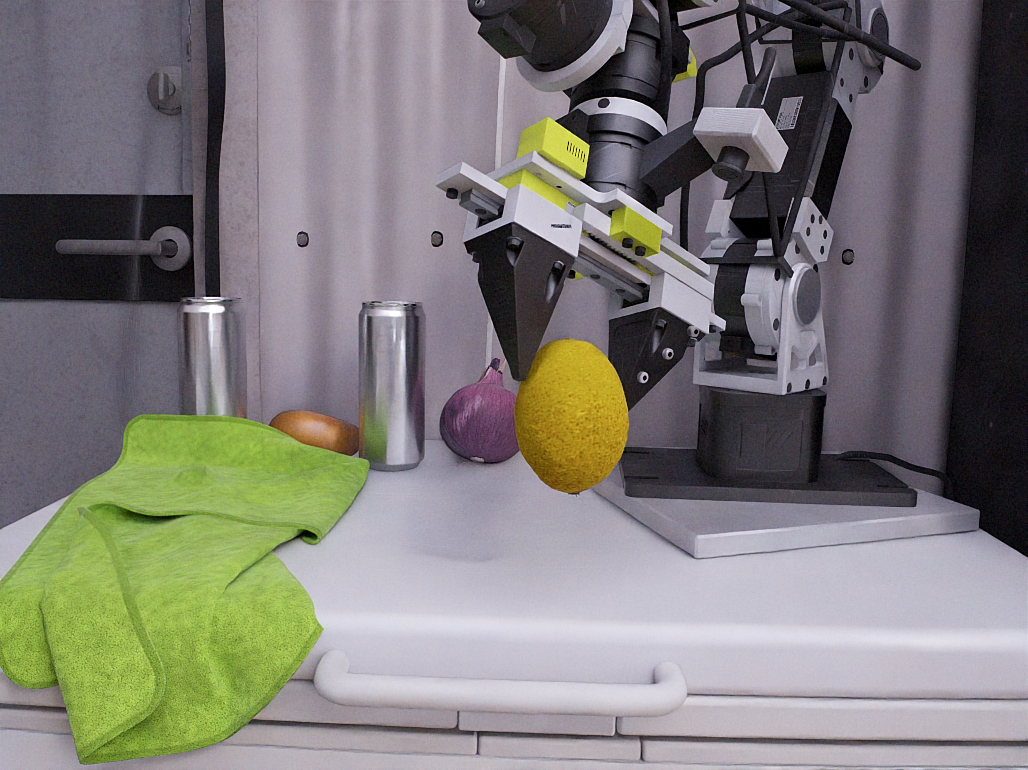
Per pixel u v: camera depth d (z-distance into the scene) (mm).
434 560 520
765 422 623
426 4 917
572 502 656
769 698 436
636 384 463
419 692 401
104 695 417
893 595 477
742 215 641
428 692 401
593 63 439
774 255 585
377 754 451
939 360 944
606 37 435
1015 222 795
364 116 939
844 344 960
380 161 944
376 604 451
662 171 448
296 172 950
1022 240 782
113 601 435
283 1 918
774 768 446
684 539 544
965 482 880
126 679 420
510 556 531
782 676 430
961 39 897
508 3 413
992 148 839
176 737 429
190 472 655
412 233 944
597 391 413
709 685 432
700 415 689
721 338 633
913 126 921
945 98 912
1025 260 777
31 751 457
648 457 700
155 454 731
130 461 724
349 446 779
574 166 424
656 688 403
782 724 435
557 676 433
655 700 399
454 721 440
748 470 628
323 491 621
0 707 458
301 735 451
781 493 607
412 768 451
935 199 929
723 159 426
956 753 442
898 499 601
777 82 667
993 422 828
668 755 446
